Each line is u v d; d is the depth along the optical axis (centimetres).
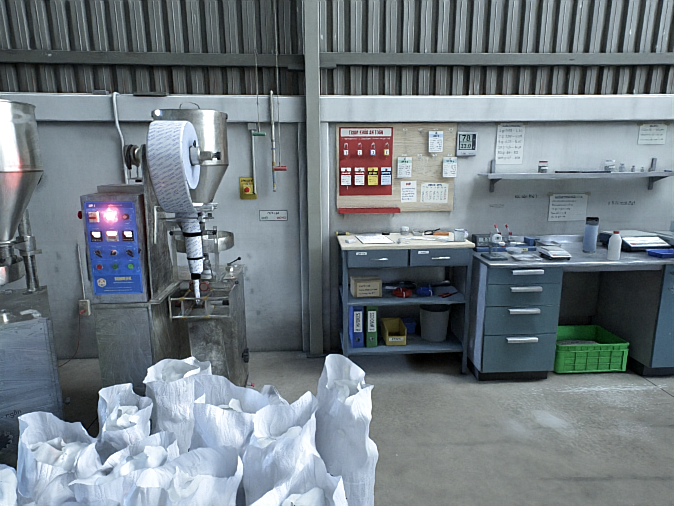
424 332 322.4
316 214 319.8
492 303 285.1
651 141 337.6
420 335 332.2
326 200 325.8
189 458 132.8
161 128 188.1
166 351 225.7
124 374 208.9
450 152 327.6
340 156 322.5
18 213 195.4
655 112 327.7
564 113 323.3
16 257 201.7
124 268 200.3
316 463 130.7
